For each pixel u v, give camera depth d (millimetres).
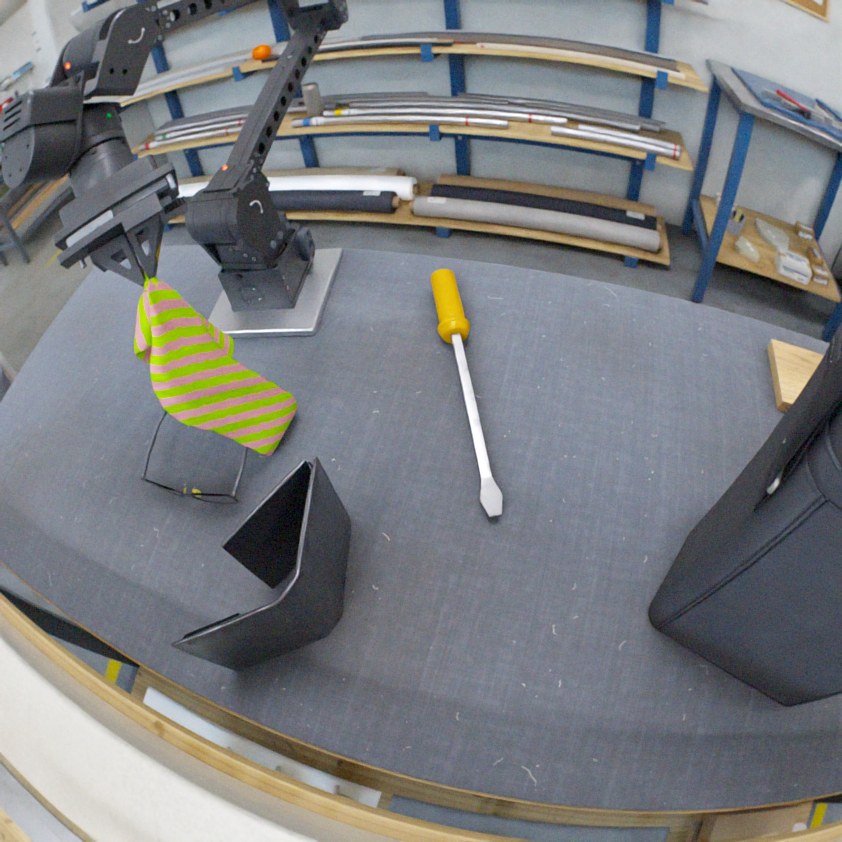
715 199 1698
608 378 544
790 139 1361
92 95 238
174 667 404
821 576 205
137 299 700
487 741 361
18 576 463
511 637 409
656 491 469
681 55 1286
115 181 282
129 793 209
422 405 543
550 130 1509
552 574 436
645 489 471
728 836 560
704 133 1482
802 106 908
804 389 244
